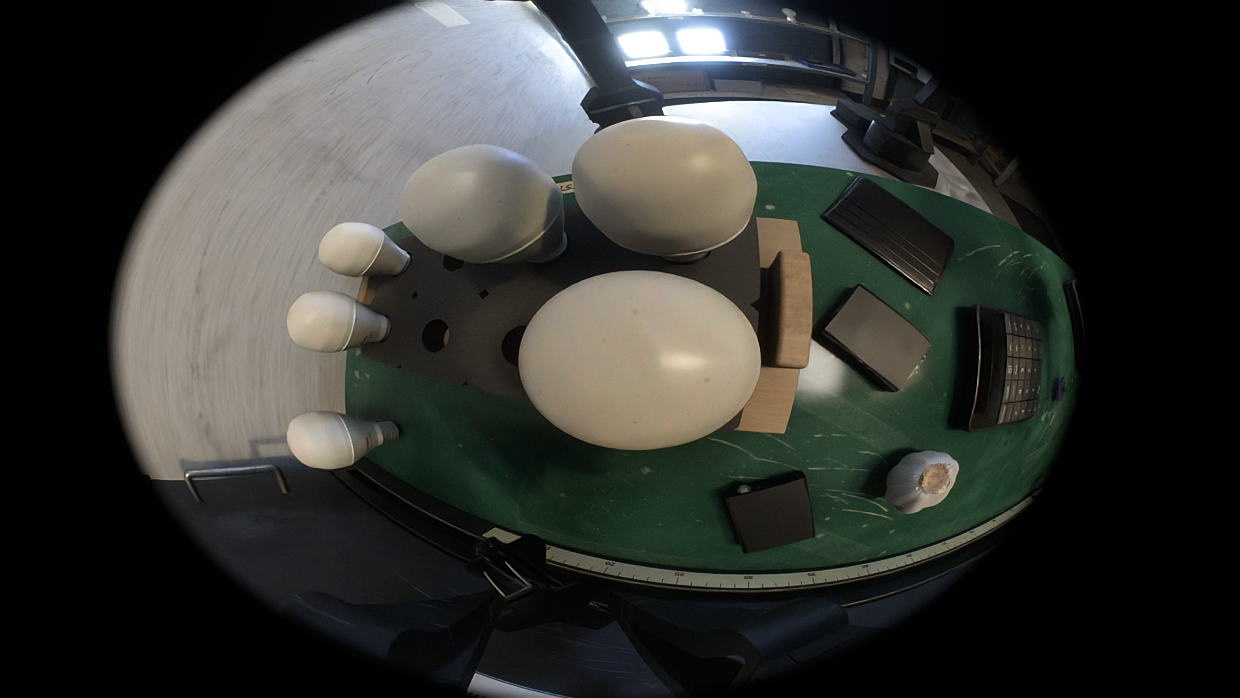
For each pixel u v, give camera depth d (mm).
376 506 163
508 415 192
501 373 161
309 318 132
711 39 384
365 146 236
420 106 269
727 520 132
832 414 124
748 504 119
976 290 82
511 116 497
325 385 281
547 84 562
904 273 110
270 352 205
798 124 277
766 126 299
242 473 85
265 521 65
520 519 178
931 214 97
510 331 164
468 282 180
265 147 90
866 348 112
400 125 264
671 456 152
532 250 120
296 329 128
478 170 73
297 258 223
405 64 153
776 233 138
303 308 130
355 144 218
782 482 121
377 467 243
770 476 130
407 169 330
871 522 91
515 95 467
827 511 109
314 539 81
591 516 161
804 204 140
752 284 121
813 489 118
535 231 105
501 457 190
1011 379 51
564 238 148
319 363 274
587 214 84
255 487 98
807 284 105
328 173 210
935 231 94
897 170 205
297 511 104
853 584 56
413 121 281
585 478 167
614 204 69
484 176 75
